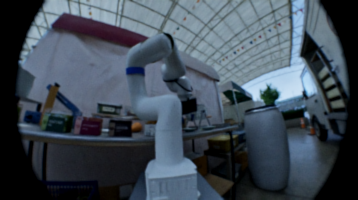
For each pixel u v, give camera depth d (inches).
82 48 25.92
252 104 176.25
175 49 12.81
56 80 18.87
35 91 13.73
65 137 5.41
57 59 19.52
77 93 22.94
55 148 14.63
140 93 11.22
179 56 13.84
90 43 29.48
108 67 31.71
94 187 11.06
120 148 27.24
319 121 35.72
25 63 11.37
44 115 5.35
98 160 21.49
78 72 24.18
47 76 17.07
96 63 28.65
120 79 34.27
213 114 63.89
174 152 7.91
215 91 74.91
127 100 33.46
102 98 28.43
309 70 35.53
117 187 17.98
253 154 30.15
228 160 28.97
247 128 36.17
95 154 21.59
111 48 34.45
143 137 11.55
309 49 33.99
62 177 12.95
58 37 20.15
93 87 26.69
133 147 29.97
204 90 66.90
